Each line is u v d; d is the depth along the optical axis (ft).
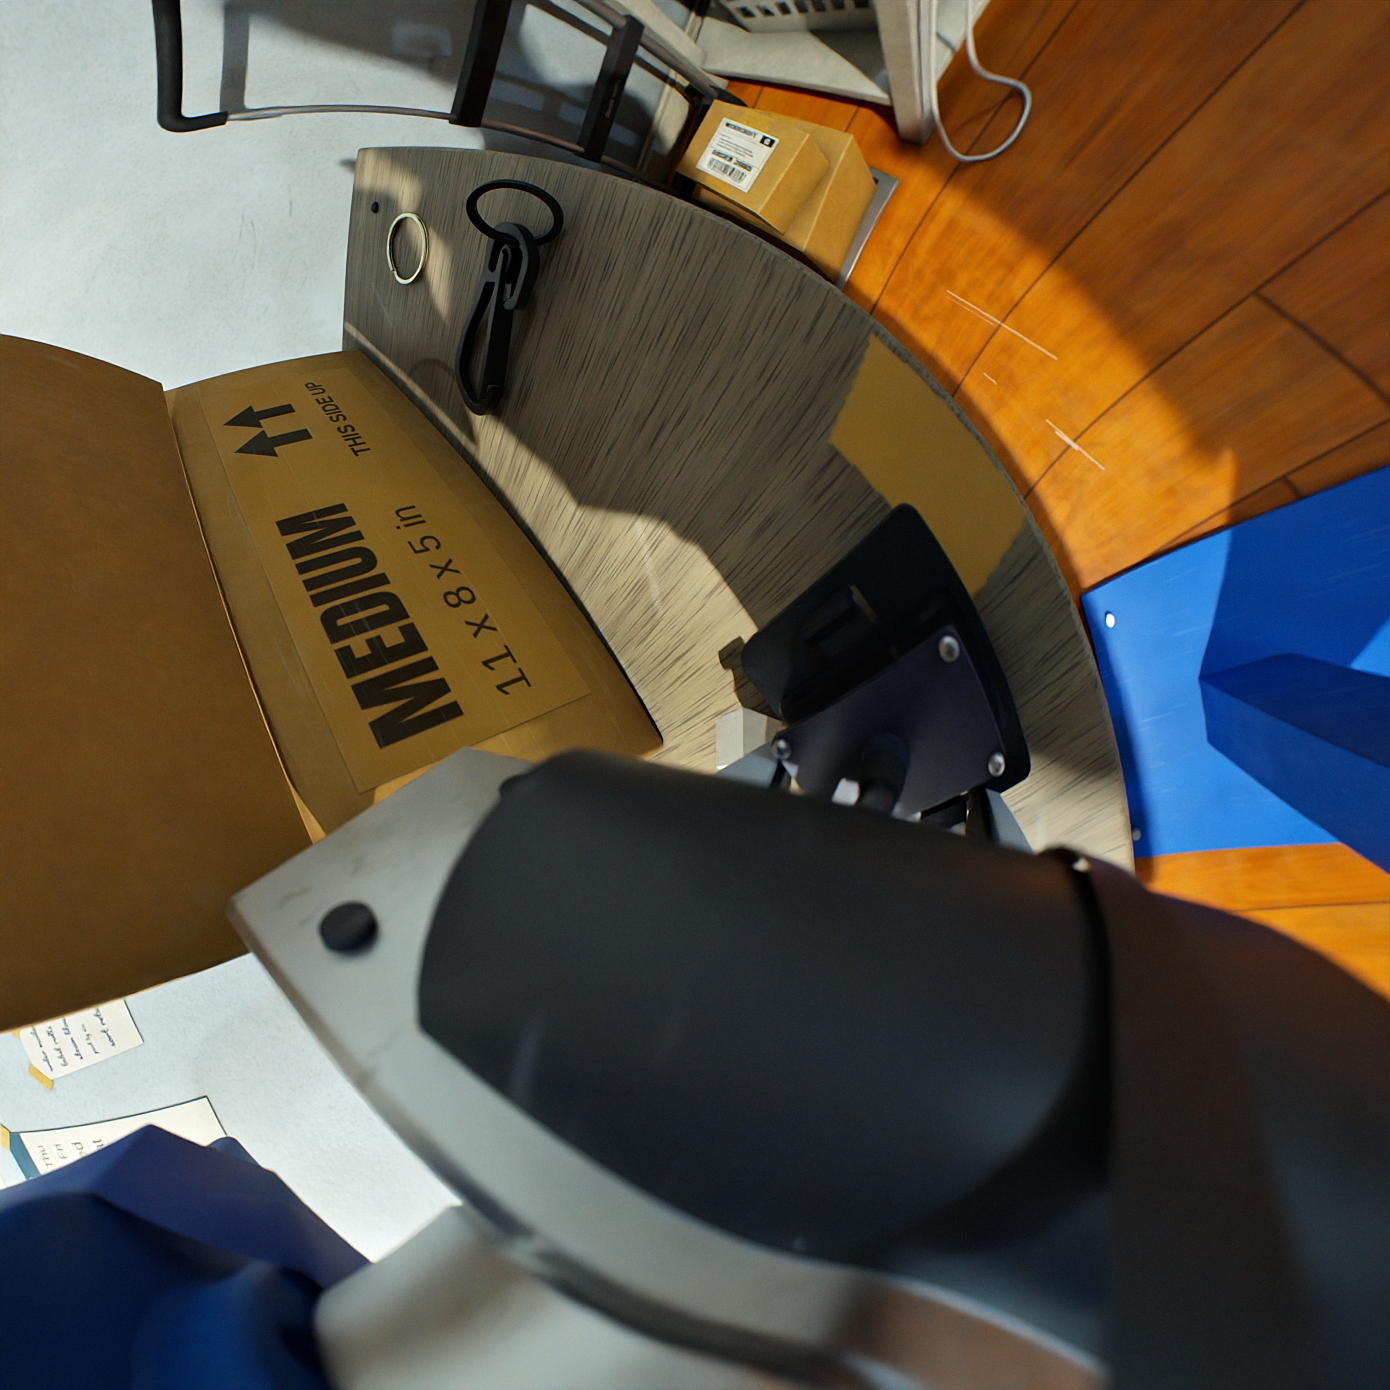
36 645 0.258
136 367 1.727
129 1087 1.467
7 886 0.184
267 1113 1.528
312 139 0.768
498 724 0.444
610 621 0.475
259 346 1.984
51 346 0.395
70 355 0.423
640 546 0.392
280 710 0.424
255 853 0.324
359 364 0.666
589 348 0.319
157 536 0.409
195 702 0.351
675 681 0.421
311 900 0.172
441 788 0.223
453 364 0.501
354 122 0.692
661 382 0.280
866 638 0.171
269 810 0.355
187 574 0.418
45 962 0.181
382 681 0.445
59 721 0.252
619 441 0.353
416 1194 1.461
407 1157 1.524
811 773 0.211
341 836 0.208
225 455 0.540
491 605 0.493
